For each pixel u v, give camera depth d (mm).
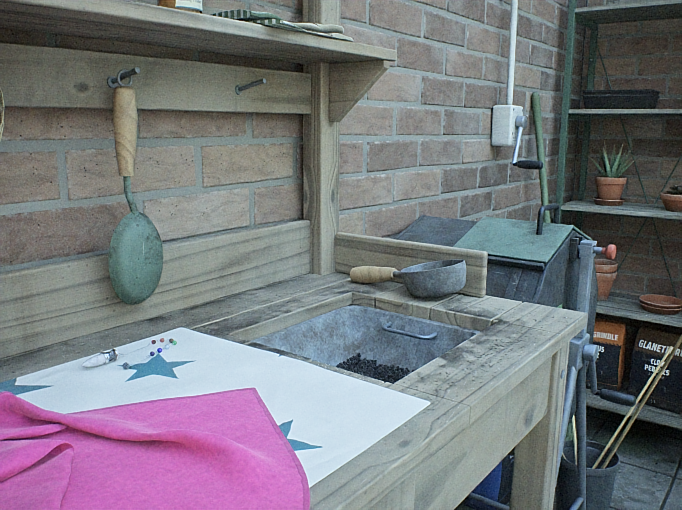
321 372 681
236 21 740
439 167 1568
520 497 957
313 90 1076
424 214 1536
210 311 909
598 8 2026
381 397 618
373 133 1315
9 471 454
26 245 755
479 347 765
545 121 2130
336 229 1152
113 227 849
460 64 1579
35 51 692
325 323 946
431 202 1557
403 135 1413
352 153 1264
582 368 1290
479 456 713
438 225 1376
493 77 1748
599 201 2222
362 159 1295
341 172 1243
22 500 427
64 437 525
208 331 820
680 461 2145
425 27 1422
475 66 1649
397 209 1428
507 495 1891
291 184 1130
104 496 443
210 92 902
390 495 511
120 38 767
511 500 967
